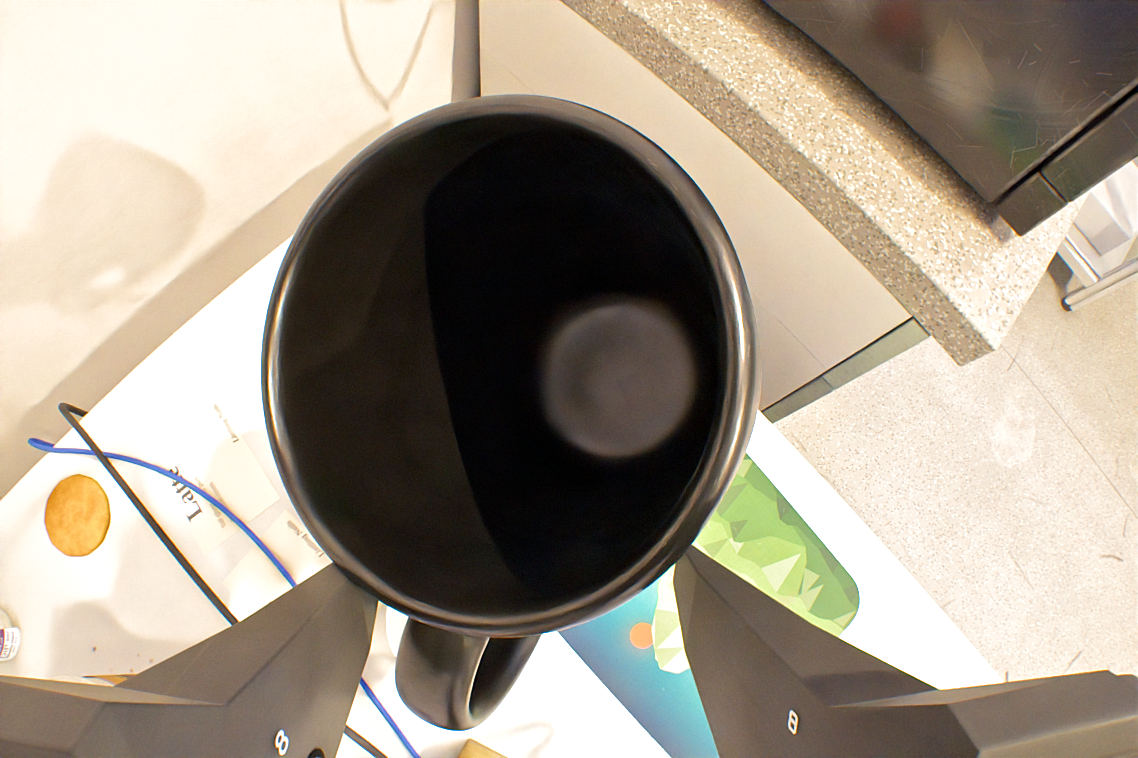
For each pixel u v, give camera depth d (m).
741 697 0.090
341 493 0.109
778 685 0.079
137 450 0.411
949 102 0.338
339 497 0.108
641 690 0.402
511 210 0.133
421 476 0.134
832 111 0.388
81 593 0.378
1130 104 0.248
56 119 0.319
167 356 0.432
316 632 0.088
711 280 0.081
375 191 0.105
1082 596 1.208
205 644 0.076
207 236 0.526
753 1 0.411
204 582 0.389
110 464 0.401
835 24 0.363
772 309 0.523
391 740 0.379
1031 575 1.211
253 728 0.069
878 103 0.396
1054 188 0.318
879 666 0.075
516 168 0.113
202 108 0.412
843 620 0.426
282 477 0.103
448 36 0.560
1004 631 1.171
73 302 0.444
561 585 0.096
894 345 0.432
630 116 0.486
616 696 0.399
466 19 0.557
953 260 0.366
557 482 0.170
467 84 0.647
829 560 0.437
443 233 0.130
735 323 0.079
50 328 0.440
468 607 0.093
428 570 0.105
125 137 0.375
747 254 0.498
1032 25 0.263
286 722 0.078
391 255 0.123
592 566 0.104
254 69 0.422
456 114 0.093
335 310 0.117
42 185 0.344
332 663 0.094
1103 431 1.330
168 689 0.064
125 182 0.405
